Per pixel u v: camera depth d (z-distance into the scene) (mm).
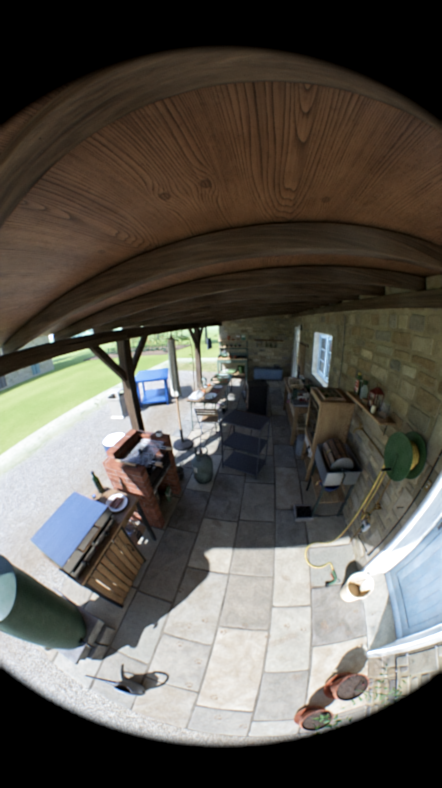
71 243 331
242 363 8081
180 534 1963
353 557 1413
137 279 604
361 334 1975
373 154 93
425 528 787
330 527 1882
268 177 244
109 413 5153
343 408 2216
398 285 851
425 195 122
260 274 1043
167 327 3185
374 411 1487
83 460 3135
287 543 1788
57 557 708
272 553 1691
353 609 845
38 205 137
